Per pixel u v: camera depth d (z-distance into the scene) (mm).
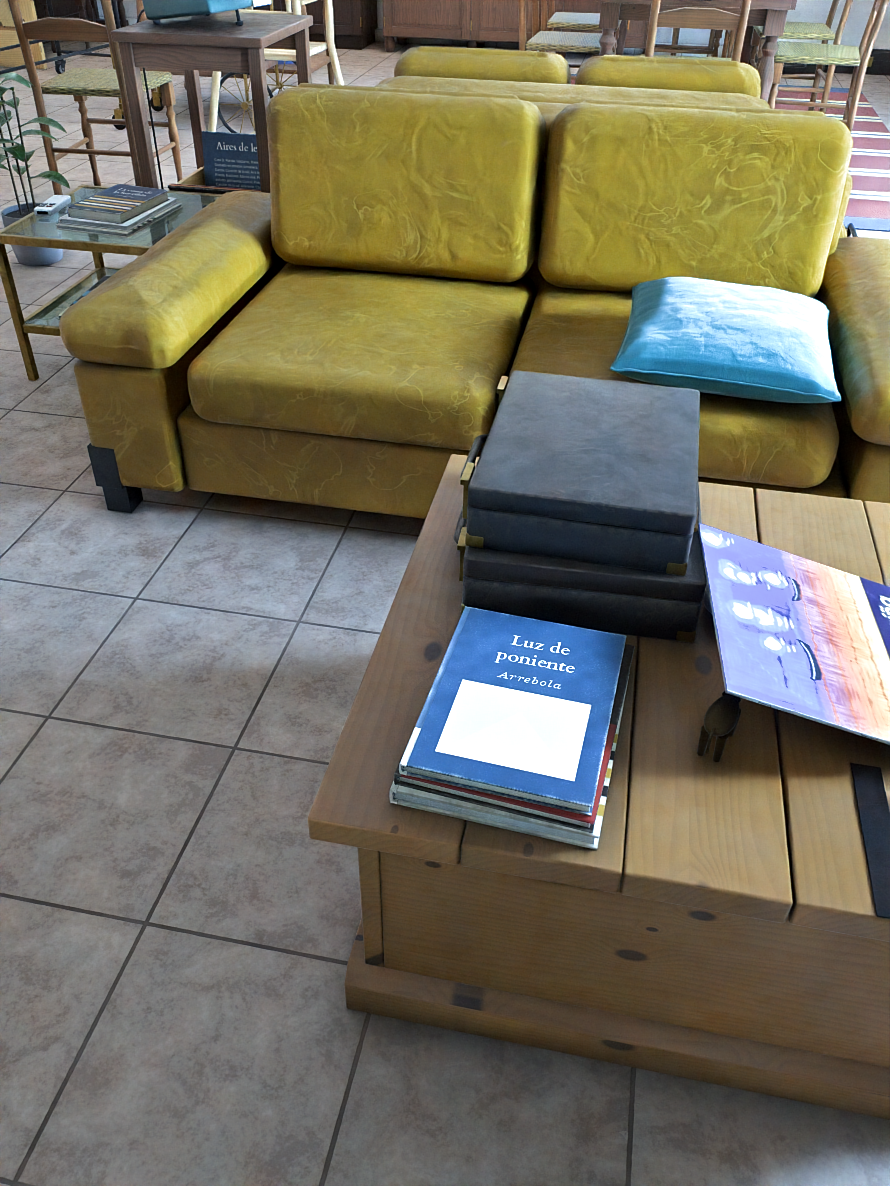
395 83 2429
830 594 1234
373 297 2144
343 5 6887
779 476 1783
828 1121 1154
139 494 2198
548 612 1238
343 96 2098
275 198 2208
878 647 1176
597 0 4209
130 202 2517
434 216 2152
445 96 2082
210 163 3203
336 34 7008
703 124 1977
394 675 1176
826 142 1942
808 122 1951
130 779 1560
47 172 3291
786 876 953
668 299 1854
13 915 1361
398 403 1852
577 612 1230
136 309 1887
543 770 984
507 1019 1194
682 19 3875
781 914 941
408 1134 1137
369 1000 1234
